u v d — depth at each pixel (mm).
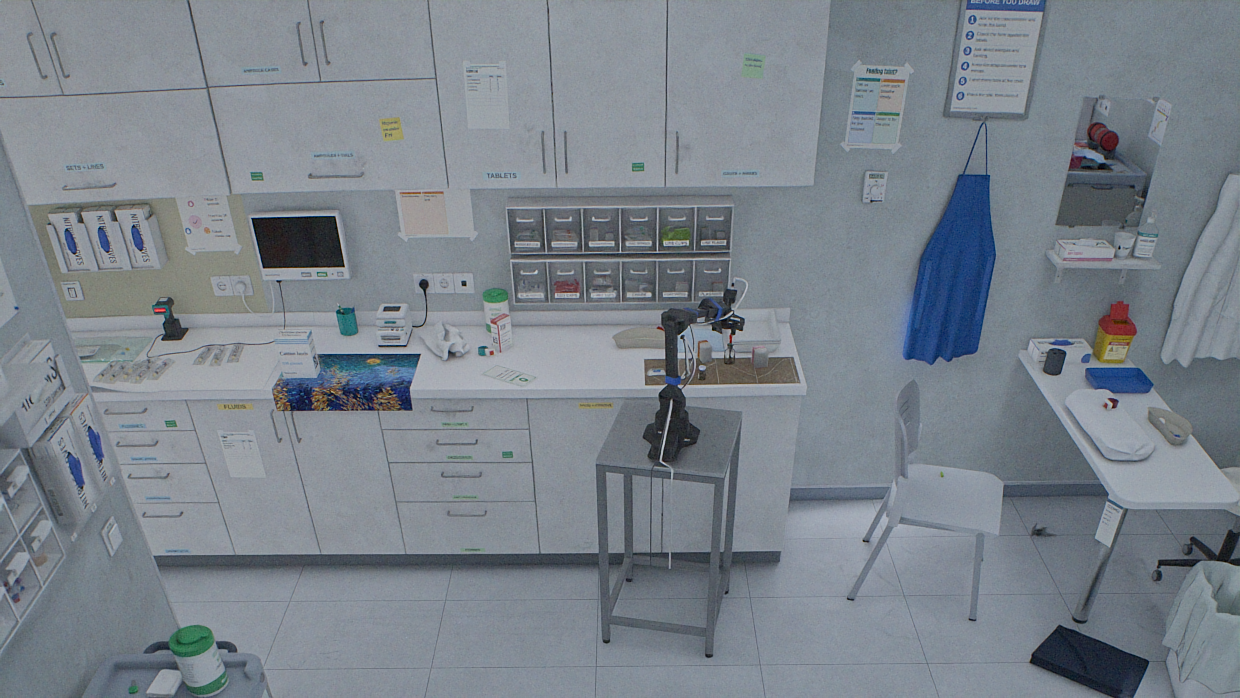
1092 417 3932
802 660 4158
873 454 4899
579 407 4089
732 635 4281
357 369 4139
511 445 4202
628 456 3692
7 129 3598
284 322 4349
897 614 4376
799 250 4263
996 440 4855
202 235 4207
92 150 3655
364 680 4089
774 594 4490
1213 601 3673
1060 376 4352
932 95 3870
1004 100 3871
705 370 4116
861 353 4563
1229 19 3680
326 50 3469
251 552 4556
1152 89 3837
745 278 4339
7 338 2406
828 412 4751
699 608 4421
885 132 3960
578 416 4116
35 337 2527
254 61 3486
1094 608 4394
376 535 4496
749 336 4299
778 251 4266
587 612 4407
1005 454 4906
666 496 4365
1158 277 4333
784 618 4363
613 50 3482
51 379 2505
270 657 4199
